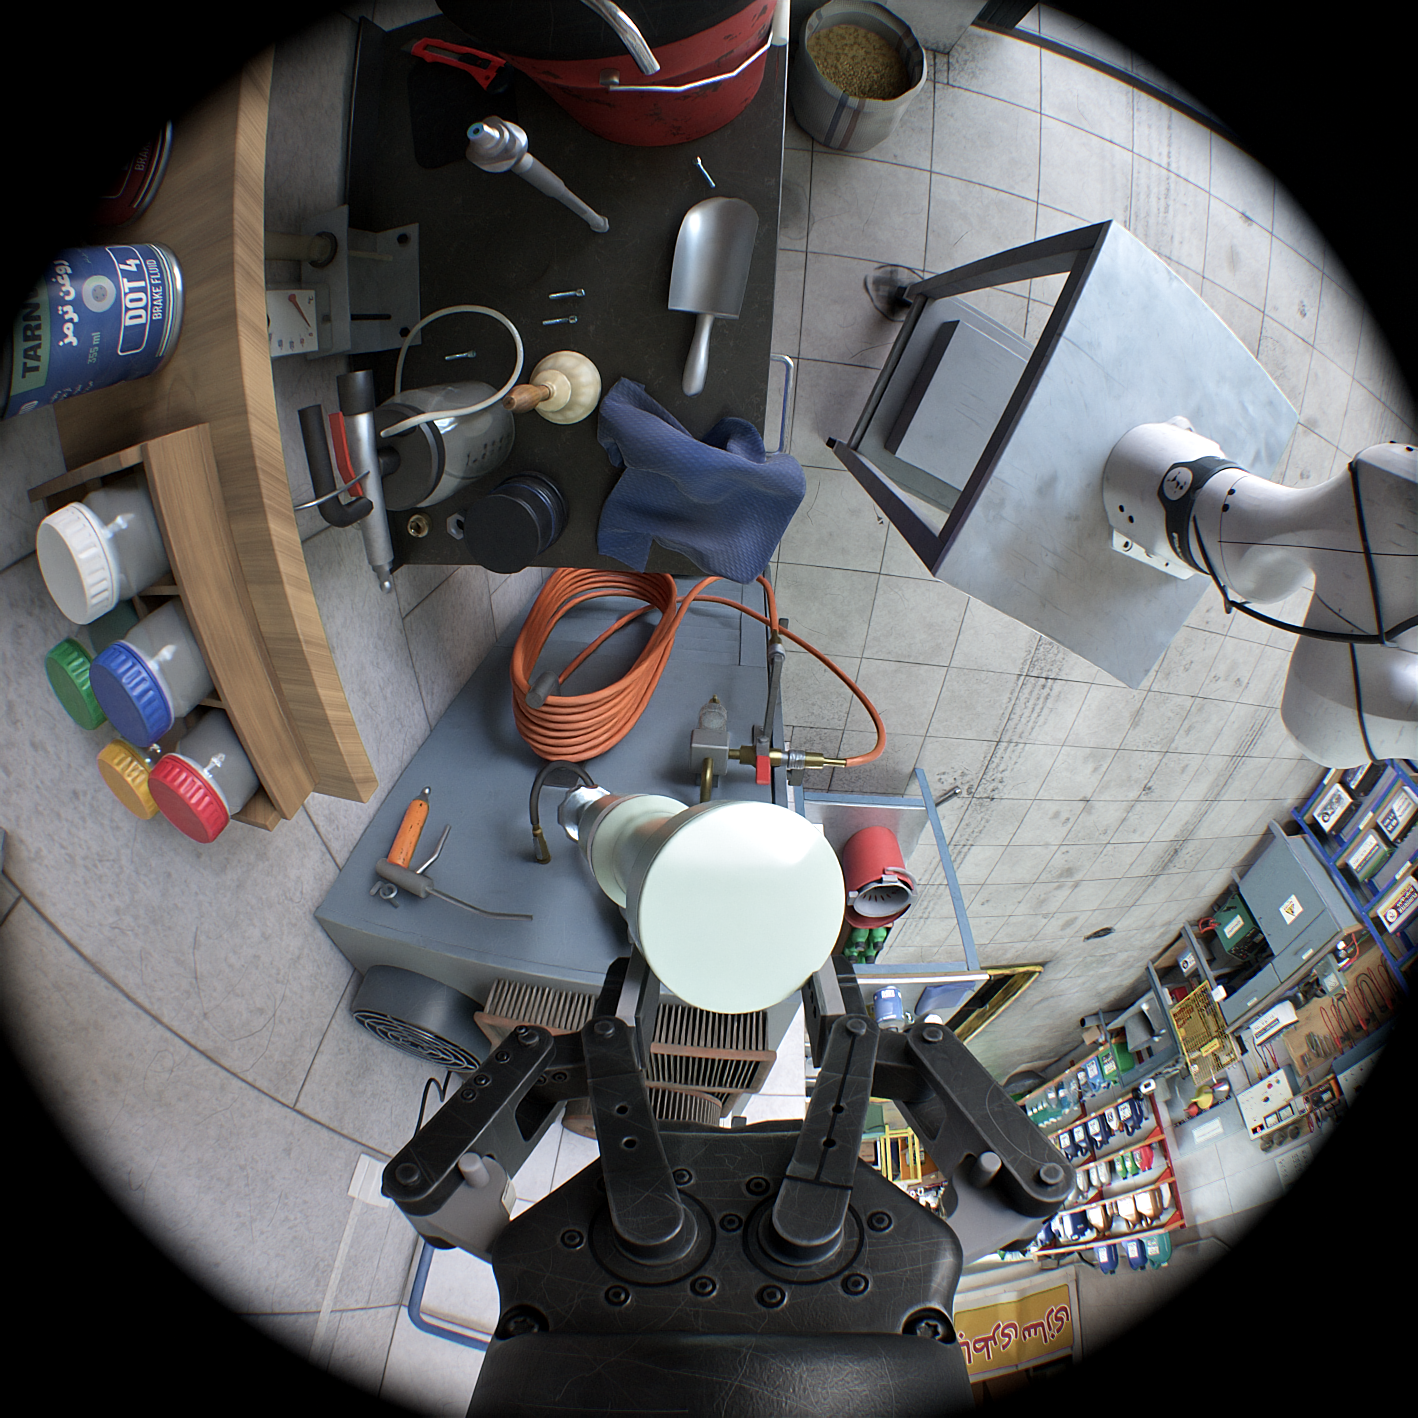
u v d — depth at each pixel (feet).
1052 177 2.603
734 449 1.770
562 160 1.252
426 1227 0.217
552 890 1.891
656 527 1.925
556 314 1.587
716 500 1.878
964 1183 0.235
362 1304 1.254
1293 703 0.846
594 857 0.793
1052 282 3.170
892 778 6.315
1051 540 1.739
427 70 0.975
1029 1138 0.239
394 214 1.336
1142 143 2.120
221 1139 0.952
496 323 1.606
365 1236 1.500
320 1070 1.564
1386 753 0.584
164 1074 0.830
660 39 0.571
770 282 1.483
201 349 0.514
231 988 1.196
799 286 3.572
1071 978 9.335
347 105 0.951
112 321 0.353
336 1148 1.526
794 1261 0.188
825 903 0.476
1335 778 5.270
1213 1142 5.860
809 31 1.755
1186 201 2.310
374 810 2.156
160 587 0.649
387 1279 1.522
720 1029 1.595
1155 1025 8.548
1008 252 1.769
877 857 5.459
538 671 3.088
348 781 0.998
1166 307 1.157
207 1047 1.028
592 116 0.985
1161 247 2.674
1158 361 1.279
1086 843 6.801
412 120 1.102
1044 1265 8.703
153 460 0.494
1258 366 1.151
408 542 2.121
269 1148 1.151
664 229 1.400
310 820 1.715
